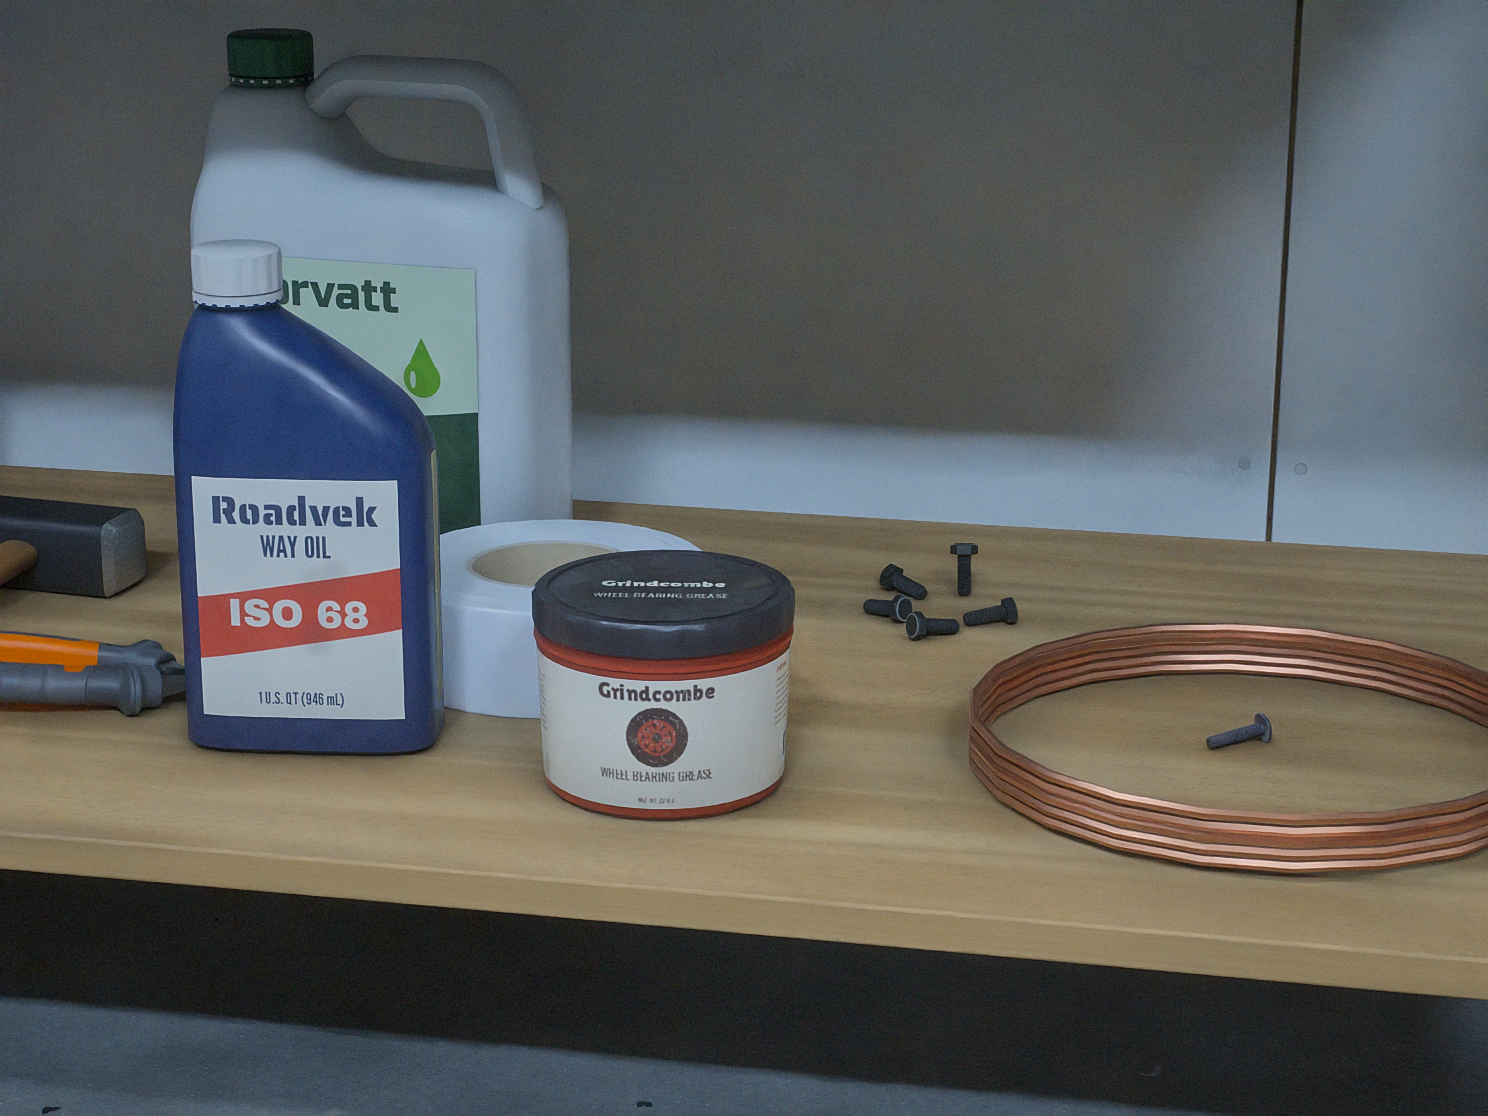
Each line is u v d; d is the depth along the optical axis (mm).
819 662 1487
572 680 1275
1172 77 1722
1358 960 1162
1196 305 1757
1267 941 1168
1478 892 1214
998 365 1791
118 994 1530
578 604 1281
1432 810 1224
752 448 1838
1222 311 1754
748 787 1292
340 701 1345
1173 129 1730
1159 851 1235
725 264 1808
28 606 1570
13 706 1421
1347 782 1332
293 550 1326
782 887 1215
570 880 1223
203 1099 1419
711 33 1769
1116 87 1730
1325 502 1775
